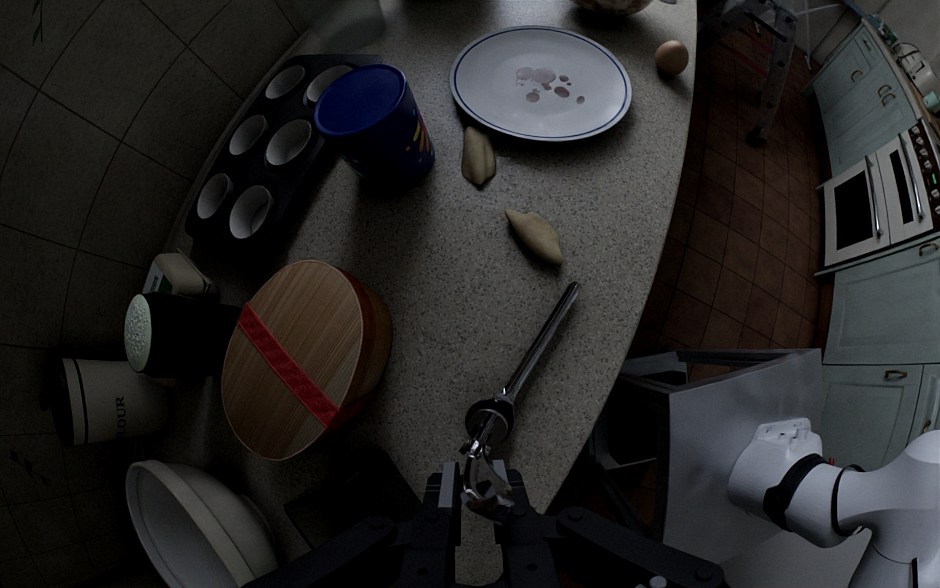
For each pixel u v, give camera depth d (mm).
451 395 257
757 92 1229
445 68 319
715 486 356
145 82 182
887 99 410
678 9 316
